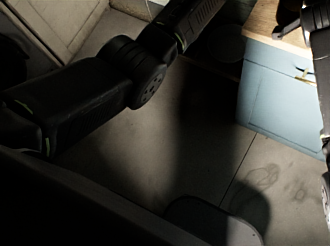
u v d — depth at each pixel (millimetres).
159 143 1710
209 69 1476
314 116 1124
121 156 1721
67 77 363
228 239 1270
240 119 1511
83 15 1833
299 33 798
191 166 1640
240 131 1659
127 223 139
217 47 1500
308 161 1557
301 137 1354
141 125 1761
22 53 1508
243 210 1530
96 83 377
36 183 151
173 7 527
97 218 141
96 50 1975
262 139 1627
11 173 155
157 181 1643
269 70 984
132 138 1745
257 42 884
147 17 1925
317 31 482
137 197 1633
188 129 1709
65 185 153
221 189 1579
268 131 1483
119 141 1751
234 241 1264
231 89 1745
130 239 136
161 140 1713
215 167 1619
